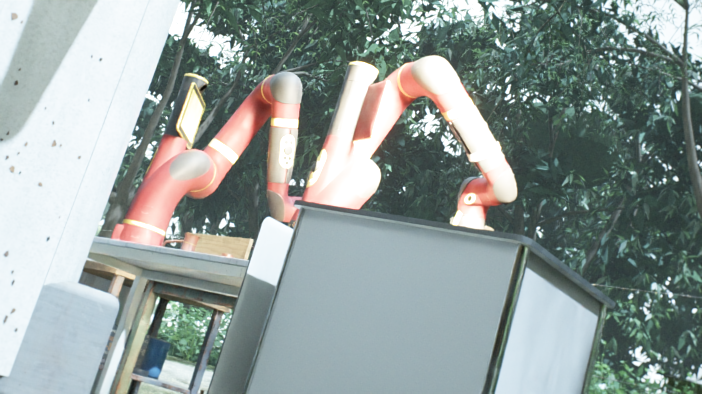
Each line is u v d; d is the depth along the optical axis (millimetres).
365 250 1717
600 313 1844
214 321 4427
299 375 1692
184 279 3282
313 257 1768
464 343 1559
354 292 1697
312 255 1770
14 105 1526
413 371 1586
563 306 1716
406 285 1650
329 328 1696
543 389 1678
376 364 1624
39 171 1546
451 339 1573
